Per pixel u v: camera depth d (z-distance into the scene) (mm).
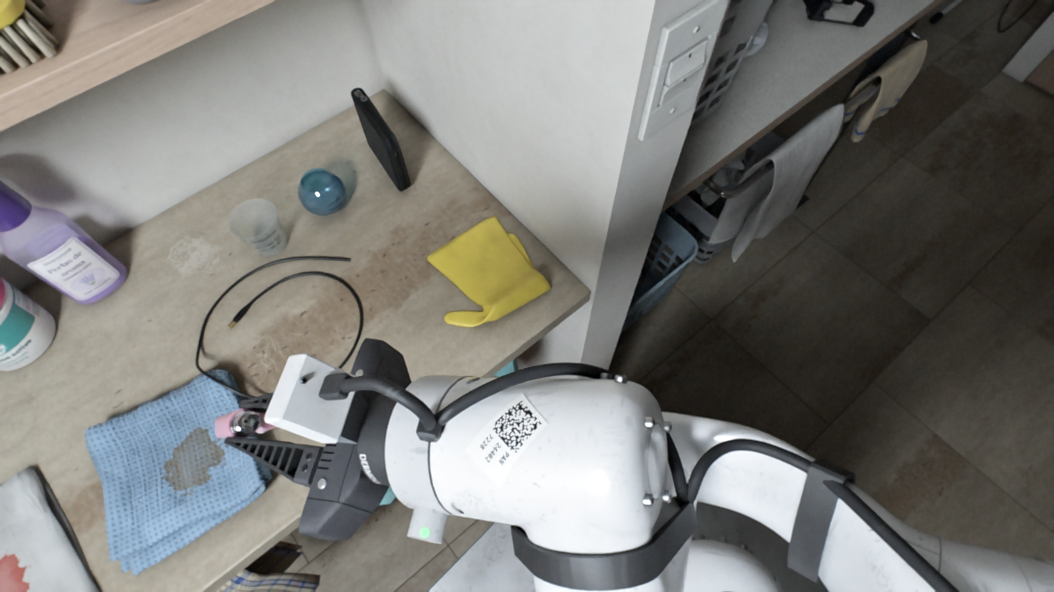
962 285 1724
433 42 714
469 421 280
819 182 1923
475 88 696
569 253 760
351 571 1399
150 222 848
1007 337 1641
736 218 1194
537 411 268
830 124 1033
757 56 1067
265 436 691
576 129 571
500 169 780
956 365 1606
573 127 573
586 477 246
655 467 265
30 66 390
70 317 776
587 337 907
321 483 327
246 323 764
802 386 1589
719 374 1612
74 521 650
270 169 890
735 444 312
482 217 836
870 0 1134
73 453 687
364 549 1422
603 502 244
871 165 1951
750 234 1140
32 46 400
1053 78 2037
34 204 732
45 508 647
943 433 1518
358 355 368
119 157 761
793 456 299
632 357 1644
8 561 624
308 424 282
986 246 1786
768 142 1721
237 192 871
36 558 626
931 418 1537
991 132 2005
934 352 1626
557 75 543
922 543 261
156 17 411
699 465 304
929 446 1503
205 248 823
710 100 942
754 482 335
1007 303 1692
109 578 621
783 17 1117
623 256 742
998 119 2033
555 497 254
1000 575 244
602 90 502
